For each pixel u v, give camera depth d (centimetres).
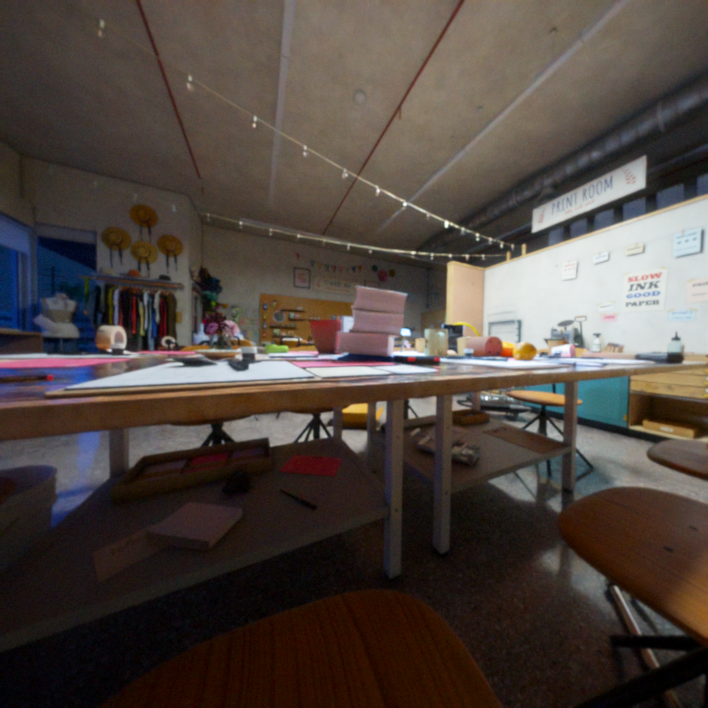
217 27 211.0
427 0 192.6
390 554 78.3
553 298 312.2
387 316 76.1
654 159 349.8
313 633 28.2
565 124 297.3
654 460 73.1
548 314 317.5
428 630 28.4
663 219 227.8
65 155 358.9
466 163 362.7
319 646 26.9
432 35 214.3
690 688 55.2
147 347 421.0
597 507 49.9
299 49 225.9
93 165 378.4
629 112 281.1
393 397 31.0
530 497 125.1
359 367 49.0
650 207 429.0
